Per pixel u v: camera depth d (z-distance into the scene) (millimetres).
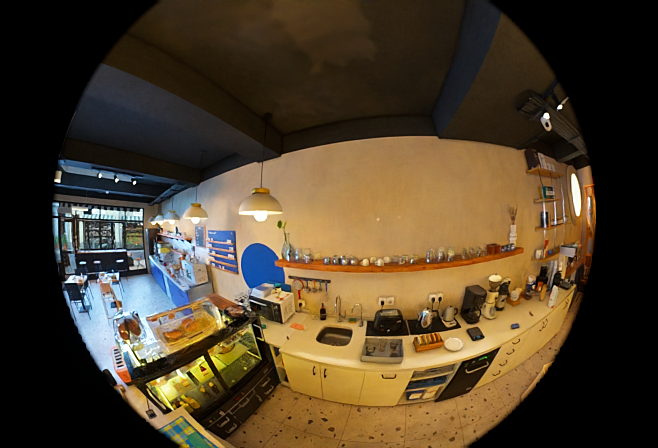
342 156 1637
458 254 1189
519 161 822
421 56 586
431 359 653
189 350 449
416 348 815
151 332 1000
